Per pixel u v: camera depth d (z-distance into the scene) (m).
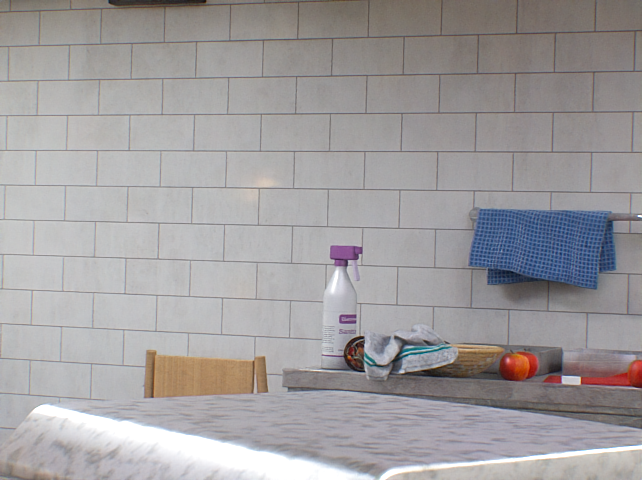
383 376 3.681
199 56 4.510
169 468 1.841
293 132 4.400
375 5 4.316
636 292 4.045
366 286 4.315
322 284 4.362
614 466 1.839
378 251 4.304
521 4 4.166
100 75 4.627
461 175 4.220
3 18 4.751
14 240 4.727
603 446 1.845
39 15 4.706
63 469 1.979
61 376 4.662
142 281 4.567
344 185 4.342
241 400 2.280
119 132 4.601
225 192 4.474
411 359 3.651
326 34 4.368
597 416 3.530
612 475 1.836
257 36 4.444
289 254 4.400
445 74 4.240
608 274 4.072
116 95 4.607
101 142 4.623
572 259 4.034
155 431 1.928
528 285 4.149
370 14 4.321
